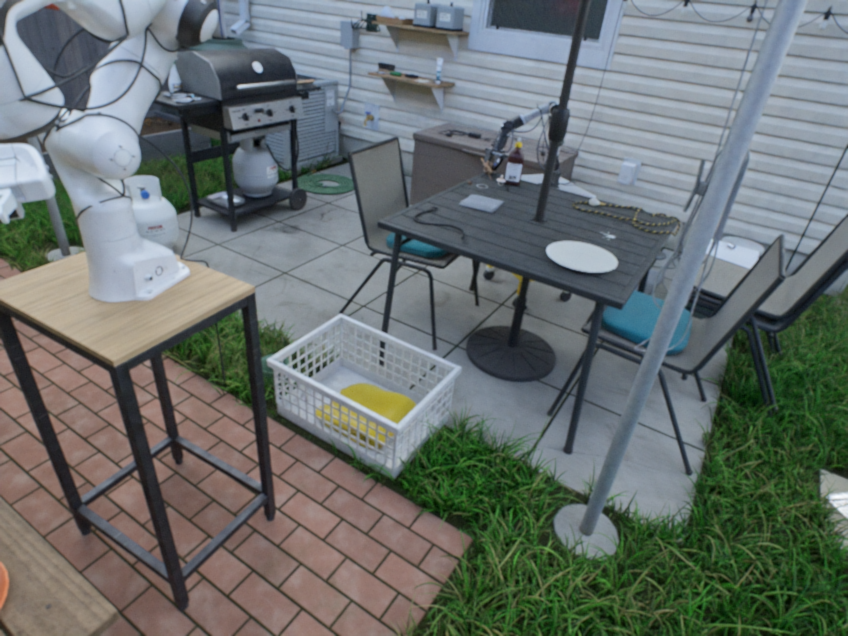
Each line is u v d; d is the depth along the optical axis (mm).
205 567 1610
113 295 1195
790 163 3419
